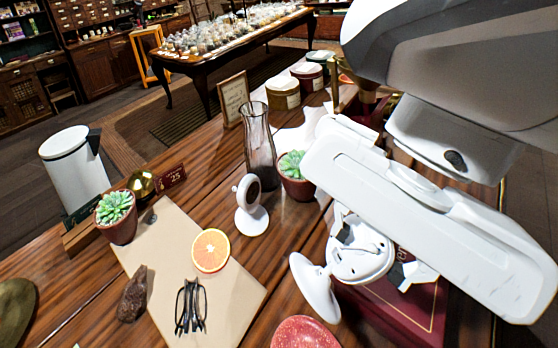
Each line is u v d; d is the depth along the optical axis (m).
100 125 2.858
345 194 0.271
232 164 0.655
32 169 2.316
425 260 0.231
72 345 0.370
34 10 3.288
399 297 0.304
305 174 0.296
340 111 0.507
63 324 0.398
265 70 3.395
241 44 2.301
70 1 3.501
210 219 0.518
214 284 0.407
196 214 0.536
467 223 0.214
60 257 0.506
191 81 3.569
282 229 0.469
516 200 1.234
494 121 0.150
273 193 0.547
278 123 0.783
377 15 0.152
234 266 0.426
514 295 0.200
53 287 0.453
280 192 0.546
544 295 0.189
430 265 0.229
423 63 0.149
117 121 2.867
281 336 0.320
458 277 0.218
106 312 0.401
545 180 1.297
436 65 0.147
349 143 0.272
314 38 4.270
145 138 2.417
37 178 2.173
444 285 0.306
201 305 0.384
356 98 0.544
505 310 0.202
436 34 0.110
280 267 0.411
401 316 0.289
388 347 0.307
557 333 0.827
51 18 3.576
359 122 0.501
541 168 1.361
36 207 1.847
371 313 0.318
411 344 0.288
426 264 0.236
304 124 0.752
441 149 0.211
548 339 0.819
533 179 1.314
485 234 0.208
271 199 0.534
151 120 2.729
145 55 3.922
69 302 0.425
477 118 0.157
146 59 3.932
